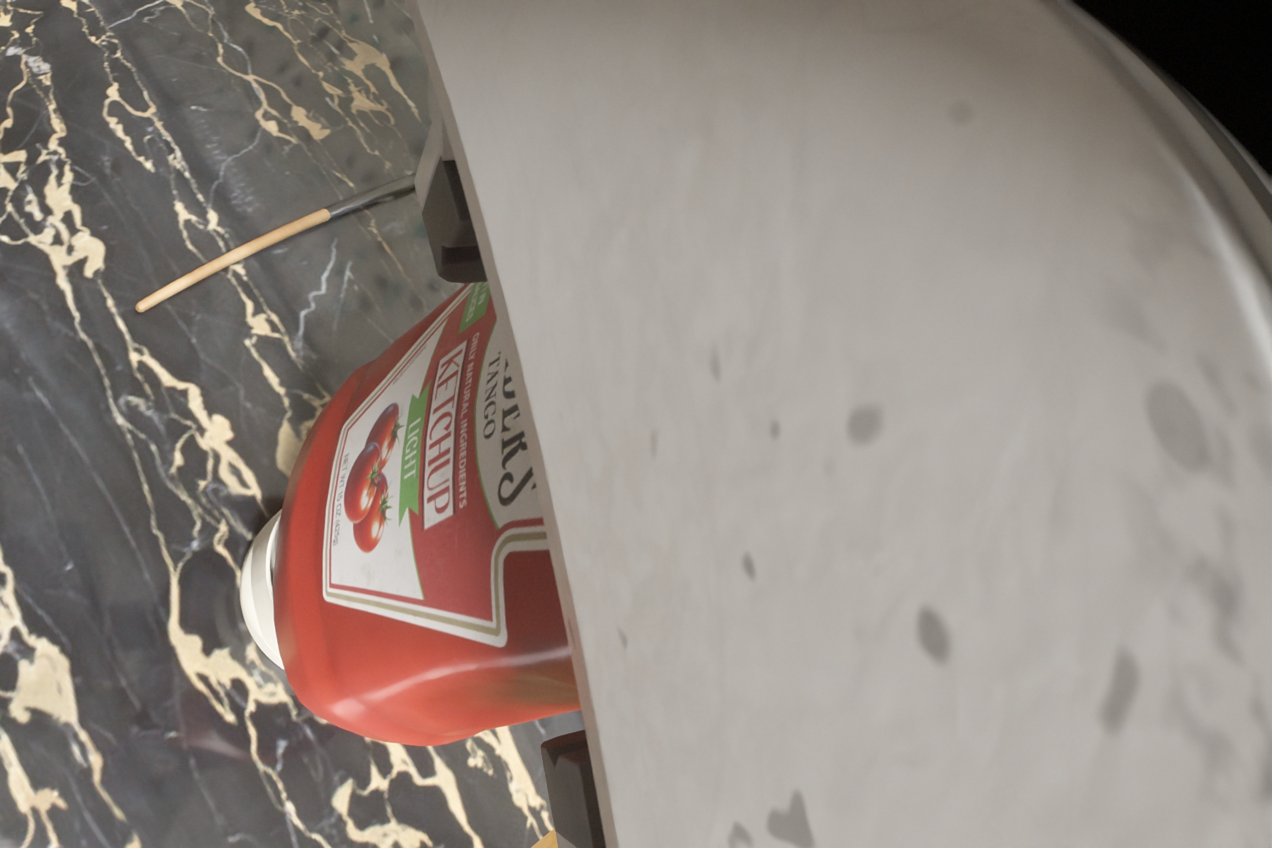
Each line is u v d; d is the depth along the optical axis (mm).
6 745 160
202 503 180
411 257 202
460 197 59
